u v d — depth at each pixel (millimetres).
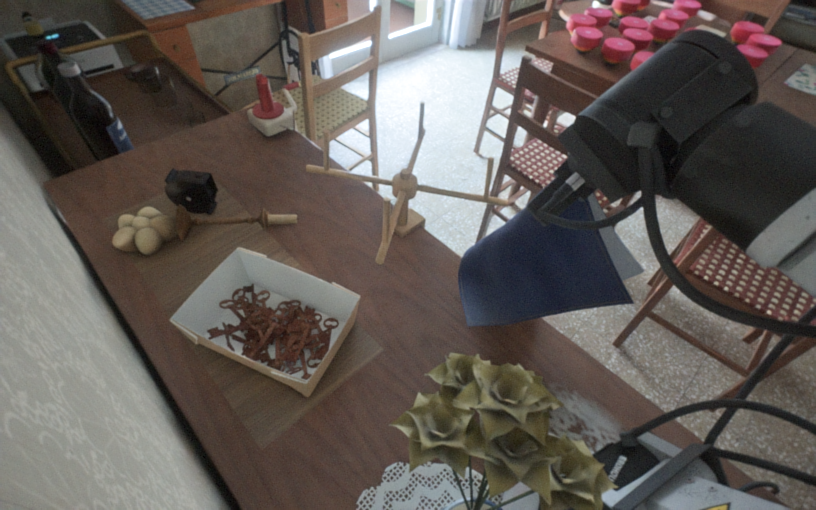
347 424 533
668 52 222
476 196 677
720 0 1958
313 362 583
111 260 685
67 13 1654
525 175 1541
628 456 371
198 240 721
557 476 248
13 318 228
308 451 510
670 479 321
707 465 340
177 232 717
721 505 285
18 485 135
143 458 288
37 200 667
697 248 1200
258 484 484
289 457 504
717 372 1558
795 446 1394
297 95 1824
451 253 733
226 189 812
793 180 174
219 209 773
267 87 868
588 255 501
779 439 1406
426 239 752
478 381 254
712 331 1676
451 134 2504
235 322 617
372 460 507
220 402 543
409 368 587
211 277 590
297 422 531
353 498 479
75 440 200
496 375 257
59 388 225
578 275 526
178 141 905
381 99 2729
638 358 1580
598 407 564
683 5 1714
